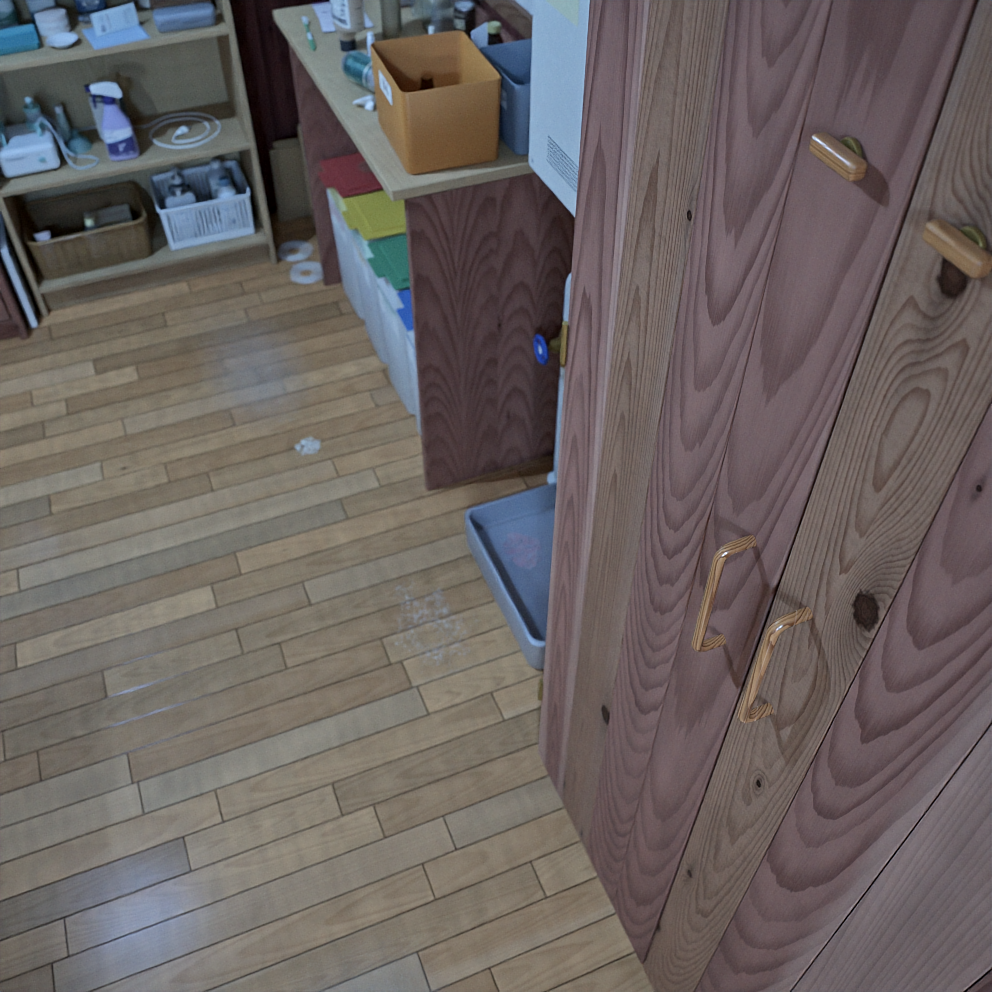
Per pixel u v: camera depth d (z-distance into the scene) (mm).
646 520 1126
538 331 2281
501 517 2387
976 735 684
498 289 2148
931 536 671
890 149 604
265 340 2939
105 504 2479
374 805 1929
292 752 2008
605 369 1114
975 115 536
